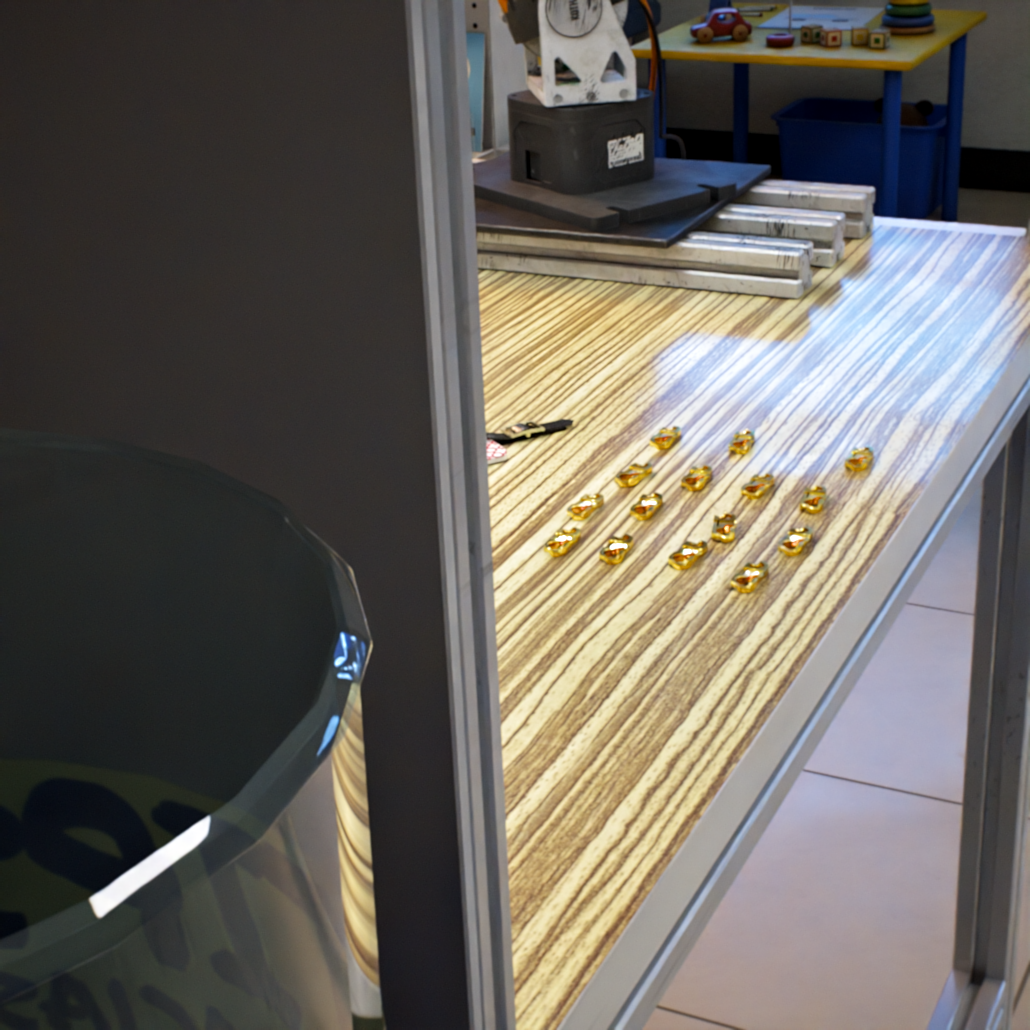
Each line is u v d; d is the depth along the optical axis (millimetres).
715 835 670
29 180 451
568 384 1056
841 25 4006
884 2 4451
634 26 4519
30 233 457
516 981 574
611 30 1230
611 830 646
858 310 1156
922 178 4231
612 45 1234
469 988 491
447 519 440
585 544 860
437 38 403
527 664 758
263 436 450
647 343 1115
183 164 430
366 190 412
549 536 870
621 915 602
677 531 869
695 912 696
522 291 1221
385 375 428
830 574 821
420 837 478
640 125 1272
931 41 3801
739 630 777
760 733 705
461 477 443
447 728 460
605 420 1003
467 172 424
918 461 933
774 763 728
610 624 787
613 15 1227
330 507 450
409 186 406
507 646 773
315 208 419
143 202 439
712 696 728
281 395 443
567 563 843
